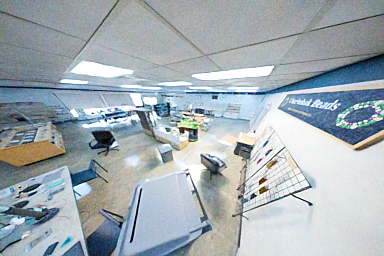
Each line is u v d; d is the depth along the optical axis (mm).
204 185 2022
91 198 1721
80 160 2672
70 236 908
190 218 877
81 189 1876
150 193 1032
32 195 1257
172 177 1272
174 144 3248
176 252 1155
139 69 1175
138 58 804
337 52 613
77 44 597
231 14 348
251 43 539
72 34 496
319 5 308
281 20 371
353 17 351
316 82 1191
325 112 831
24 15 379
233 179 2184
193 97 9309
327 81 1007
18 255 797
